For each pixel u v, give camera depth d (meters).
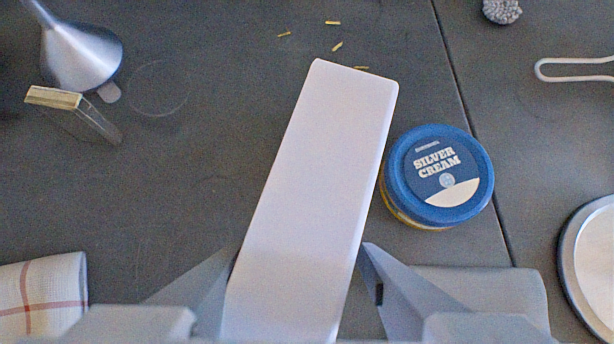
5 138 0.331
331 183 0.103
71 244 0.301
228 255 0.103
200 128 0.335
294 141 0.108
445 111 0.342
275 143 0.331
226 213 0.310
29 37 0.366
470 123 0.340
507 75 0.355
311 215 0.099
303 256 0.095
